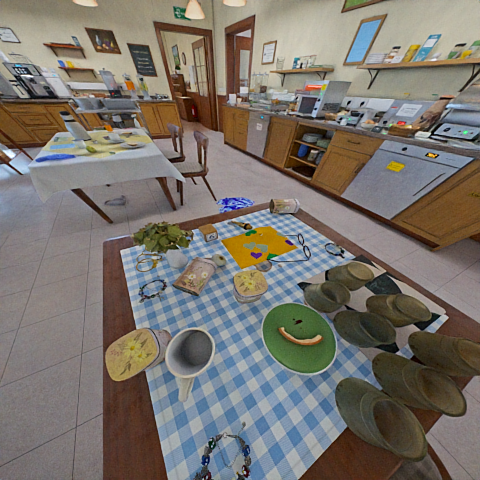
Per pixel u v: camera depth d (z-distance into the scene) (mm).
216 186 2307
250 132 2890
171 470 229
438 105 1212
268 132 2551
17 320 964
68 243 1428
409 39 1431
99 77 3313
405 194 1436
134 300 405
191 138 4314
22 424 675
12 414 694
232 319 379
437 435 683
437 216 1342
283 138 2352
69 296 1079
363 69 1759
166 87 3826
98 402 727
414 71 1482
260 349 337
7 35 2600
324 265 502
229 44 3281
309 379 304
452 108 1129
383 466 236
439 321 388
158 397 281
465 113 1116
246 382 299
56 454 623
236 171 2732
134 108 2412
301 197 2140
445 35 1283
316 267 495
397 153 1367
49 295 1080
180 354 312
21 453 623
